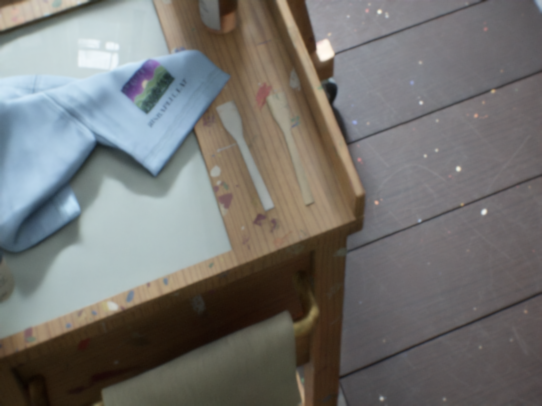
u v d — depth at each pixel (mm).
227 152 1005
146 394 945
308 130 1015
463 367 1748
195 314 1024
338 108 2052
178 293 933
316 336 1137
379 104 2054
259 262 948
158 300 928
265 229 957
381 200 1933
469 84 2072
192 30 1091
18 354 904
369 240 1888
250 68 1060
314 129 1016
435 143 1998
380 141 2005
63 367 1001
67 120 1013
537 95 2050
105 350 1008
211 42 1081
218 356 959
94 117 1020
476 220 1902
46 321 915
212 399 975
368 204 1929
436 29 2153
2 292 906
